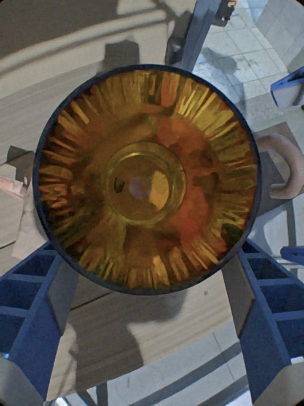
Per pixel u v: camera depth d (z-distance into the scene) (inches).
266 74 56.81
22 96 16.14
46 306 2.95
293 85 4.79
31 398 2.21
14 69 14.67
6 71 14.45
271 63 57.80
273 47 58.71
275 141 12.30
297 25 47.44
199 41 19.72
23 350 2.26
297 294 3.08
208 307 14.84
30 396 2.20
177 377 42.48
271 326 2.49
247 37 58.71
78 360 13.50
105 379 13.44
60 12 12.21
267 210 49.93
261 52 58.17
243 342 3.19
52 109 16.16
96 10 13.22
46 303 2.96
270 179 51.26
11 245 14.34
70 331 13.79
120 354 13.83
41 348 2.69
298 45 50.86
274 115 54.63
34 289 3.18
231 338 44.79
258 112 54.25
